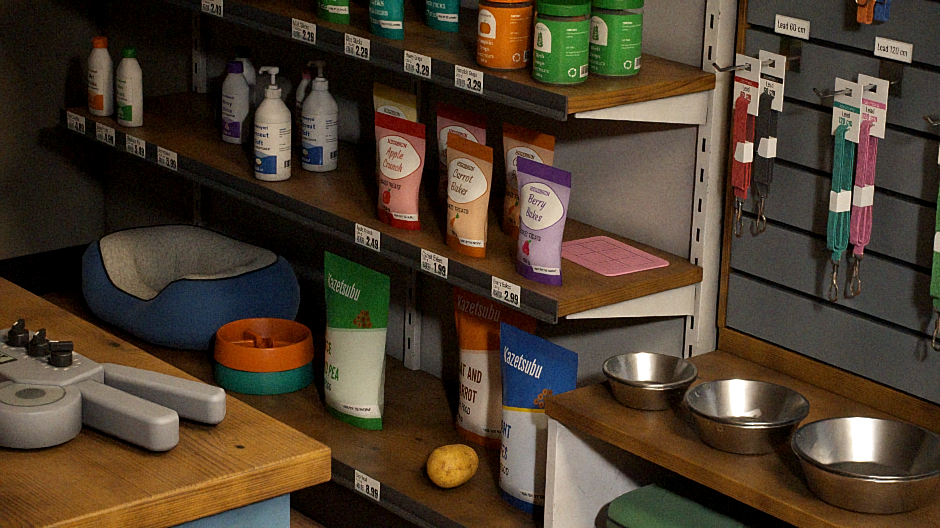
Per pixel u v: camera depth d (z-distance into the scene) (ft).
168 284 13.840
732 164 10.975
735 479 10.036
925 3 10.289
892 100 10.539
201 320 13.735
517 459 11.622
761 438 10.243
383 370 12.741
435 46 11.724
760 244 11.372
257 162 12.957
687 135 11.596
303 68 13.602
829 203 10.959
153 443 5.978
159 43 15.754
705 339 11.767
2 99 15.966
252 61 14.622
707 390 10.656
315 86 13.105
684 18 11.467
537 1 10.856
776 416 10.625
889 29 10.480
